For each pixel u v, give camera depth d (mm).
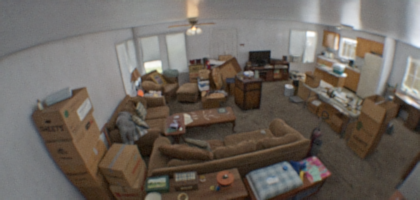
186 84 5278
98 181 1446
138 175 1773
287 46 6312
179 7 1102
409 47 2577
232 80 5313
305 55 6671
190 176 1597
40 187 896
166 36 5355
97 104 2496
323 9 917
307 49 6570
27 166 815
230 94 5312
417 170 1007
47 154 1144
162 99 3983
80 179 1345
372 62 3813
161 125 3224
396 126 2874
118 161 1581
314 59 6823
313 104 4035
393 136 2591
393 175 1708
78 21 732
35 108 1076
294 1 765
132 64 4931
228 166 1858
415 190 943
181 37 5463
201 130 3755
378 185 1698
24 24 296
